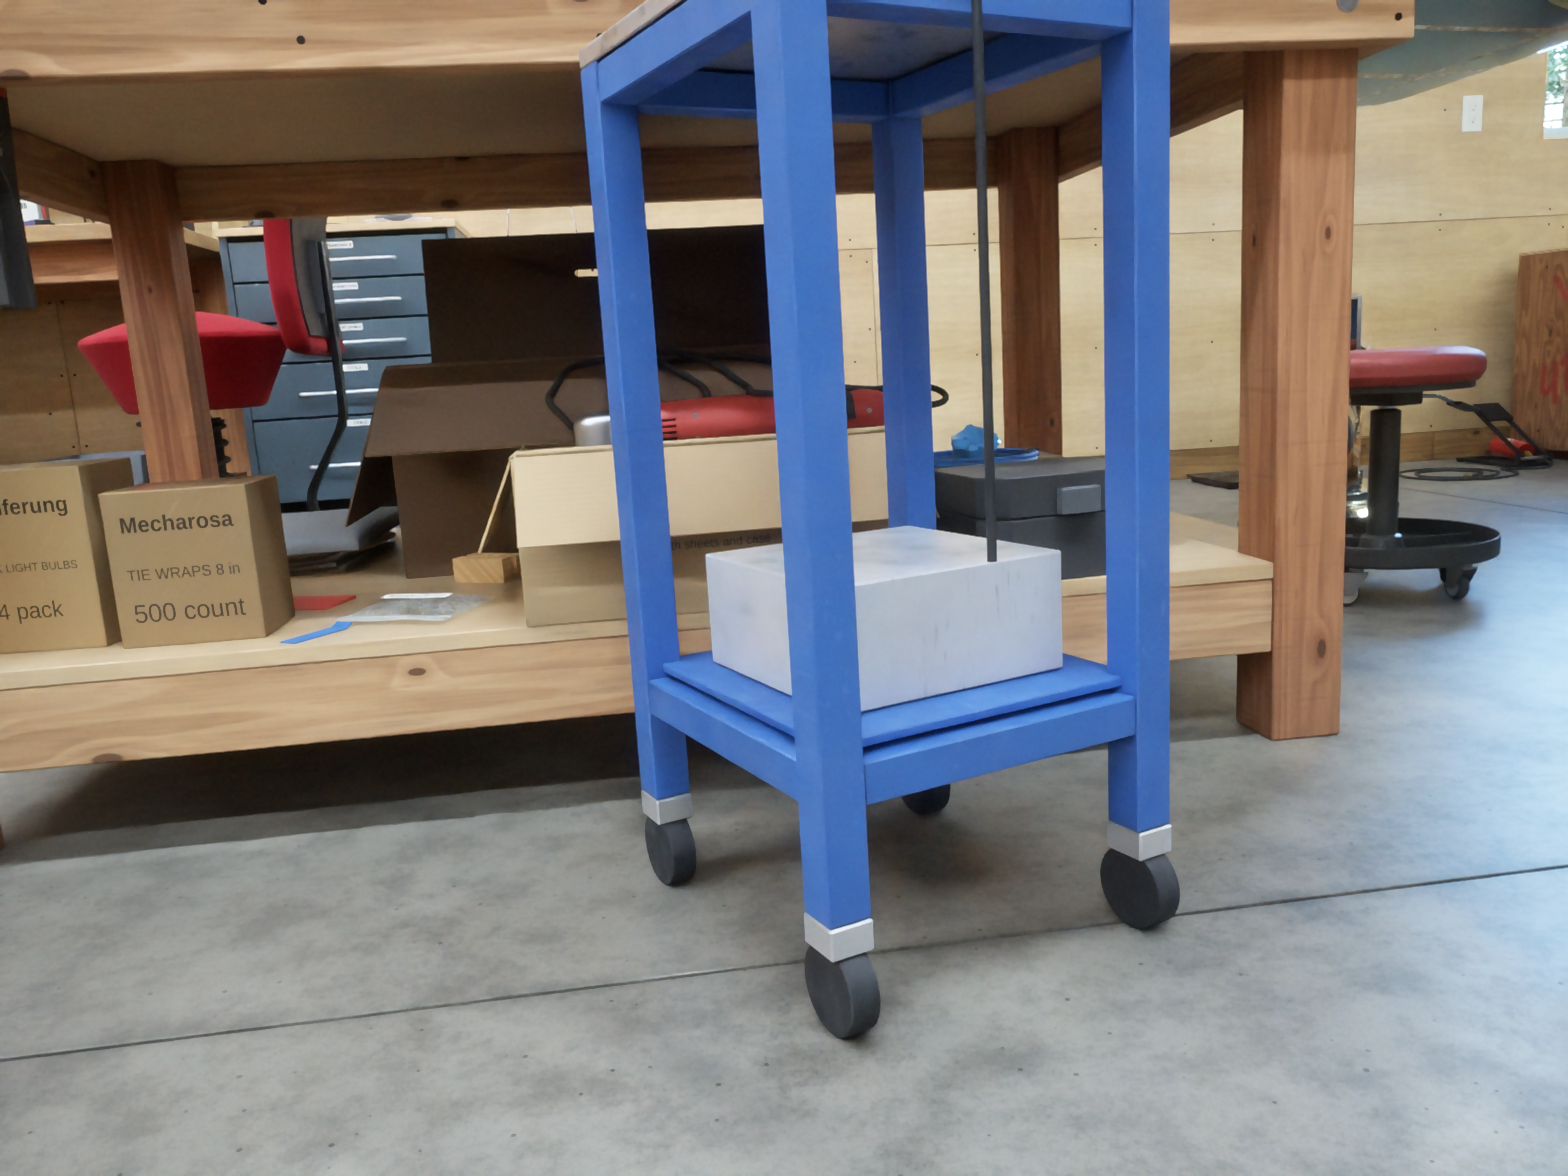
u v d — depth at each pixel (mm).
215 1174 772
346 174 2130
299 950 1071
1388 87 2790
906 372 1198
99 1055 920
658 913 1101
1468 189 4087
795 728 856
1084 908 1061
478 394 1563
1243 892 1074
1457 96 4025
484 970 1015
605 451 1282
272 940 1093
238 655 1272
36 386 3578
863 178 2254
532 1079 855
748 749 935
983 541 1063
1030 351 2265
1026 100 1953
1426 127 4029
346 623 1359
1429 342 4165
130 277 2029
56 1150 806
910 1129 775
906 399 1202
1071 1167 730
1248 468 1460
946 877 1140
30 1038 950
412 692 1305
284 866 1260
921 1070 838
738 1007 933
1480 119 4044
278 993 997
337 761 1600
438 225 3204
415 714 1309
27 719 1254
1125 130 896
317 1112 831
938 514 1354
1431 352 2037
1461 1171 707
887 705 932
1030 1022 889
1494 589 2196
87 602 1324
